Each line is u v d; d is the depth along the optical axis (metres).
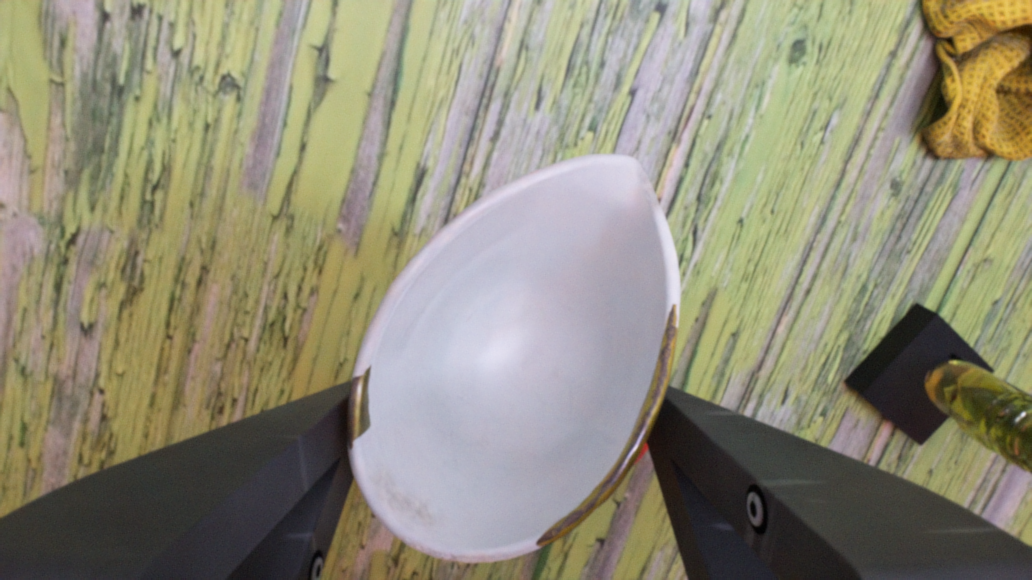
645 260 0.137
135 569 0.070
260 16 0.255
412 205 0.287
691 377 0.338
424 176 0.284
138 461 0.095
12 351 0.274
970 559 0.073
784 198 0.318
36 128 0.252
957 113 0.304
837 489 0.090
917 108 0.317
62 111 0.252
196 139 0.263
